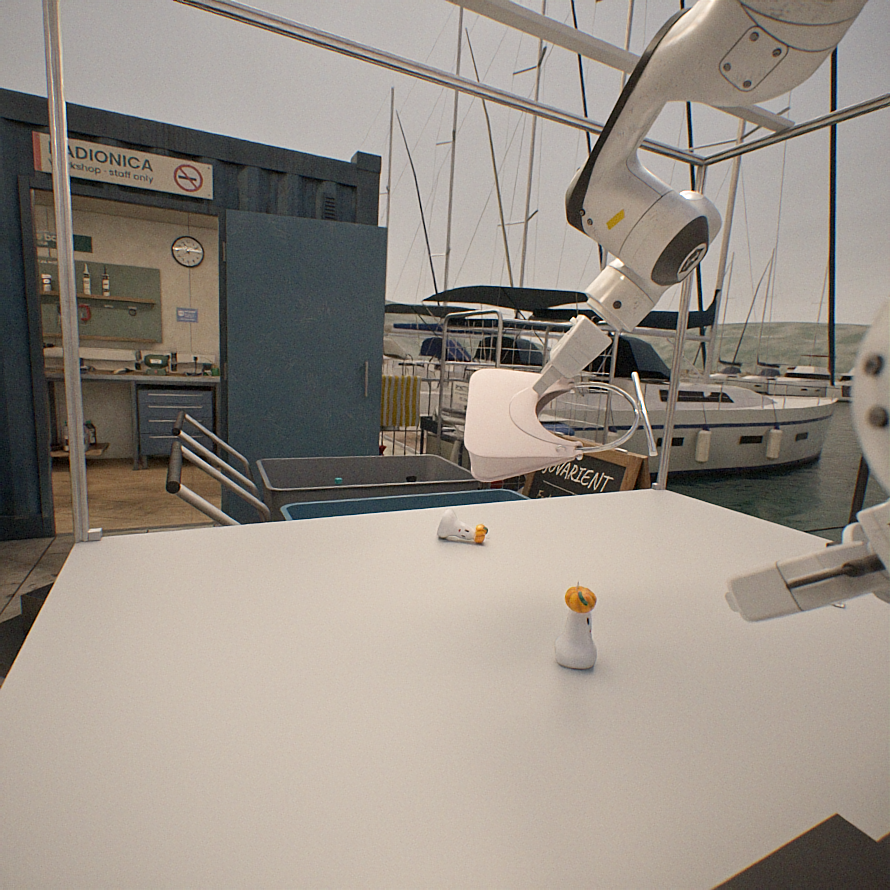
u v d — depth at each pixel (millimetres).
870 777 486
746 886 339
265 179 3376
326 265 3366
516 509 1289
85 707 518
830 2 363
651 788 459
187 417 2275
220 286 3342
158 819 402
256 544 966
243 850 381
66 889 347
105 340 5135
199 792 428
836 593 346
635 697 583
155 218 5030
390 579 850
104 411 5235
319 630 684
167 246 5216
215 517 1190
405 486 2194
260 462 2414
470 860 383
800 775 483
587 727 531
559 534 1120
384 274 3455
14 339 2959
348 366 3507
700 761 494
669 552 1049
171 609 716
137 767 449
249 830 397
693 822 427
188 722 506
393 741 496
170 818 403
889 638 750
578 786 456
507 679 603
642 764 486
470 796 439
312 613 727
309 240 3318
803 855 363
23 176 2847
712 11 410
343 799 429
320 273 3367
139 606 719
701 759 496
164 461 5339
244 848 383
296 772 454
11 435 3029
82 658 596
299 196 3458
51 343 4847
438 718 531
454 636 689
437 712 540
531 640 690
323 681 580
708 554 1051
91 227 4933
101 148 2959
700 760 495
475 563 936
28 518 3130
